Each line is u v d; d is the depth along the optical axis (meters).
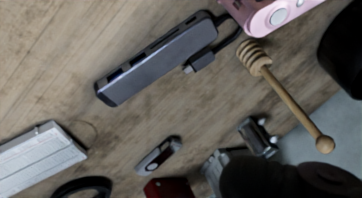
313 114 0.429
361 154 0.381
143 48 0.234
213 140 0.371
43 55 0.206
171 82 0.272
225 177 0.074
